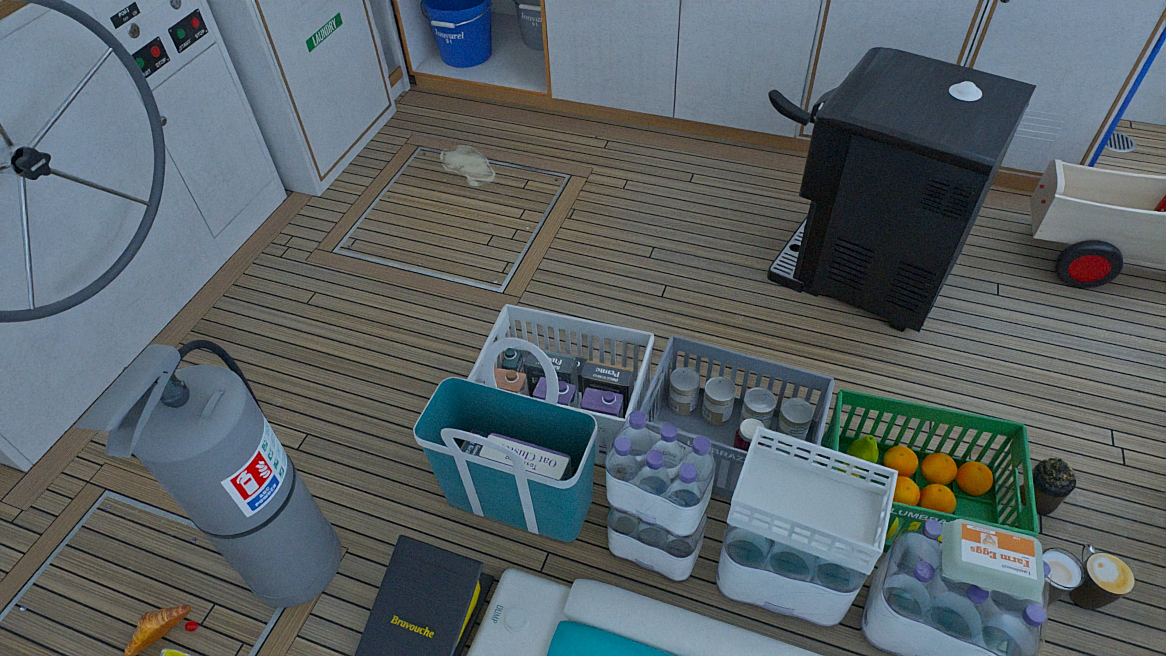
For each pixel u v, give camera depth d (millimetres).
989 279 2243
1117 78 2142
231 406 1286
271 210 2574
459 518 1798
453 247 2430
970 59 2241
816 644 1576
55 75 1764
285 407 2035
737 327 2159
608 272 2326
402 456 1919
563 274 2329
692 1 2403
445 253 2413
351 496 1849
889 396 1980
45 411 1941
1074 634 1568
